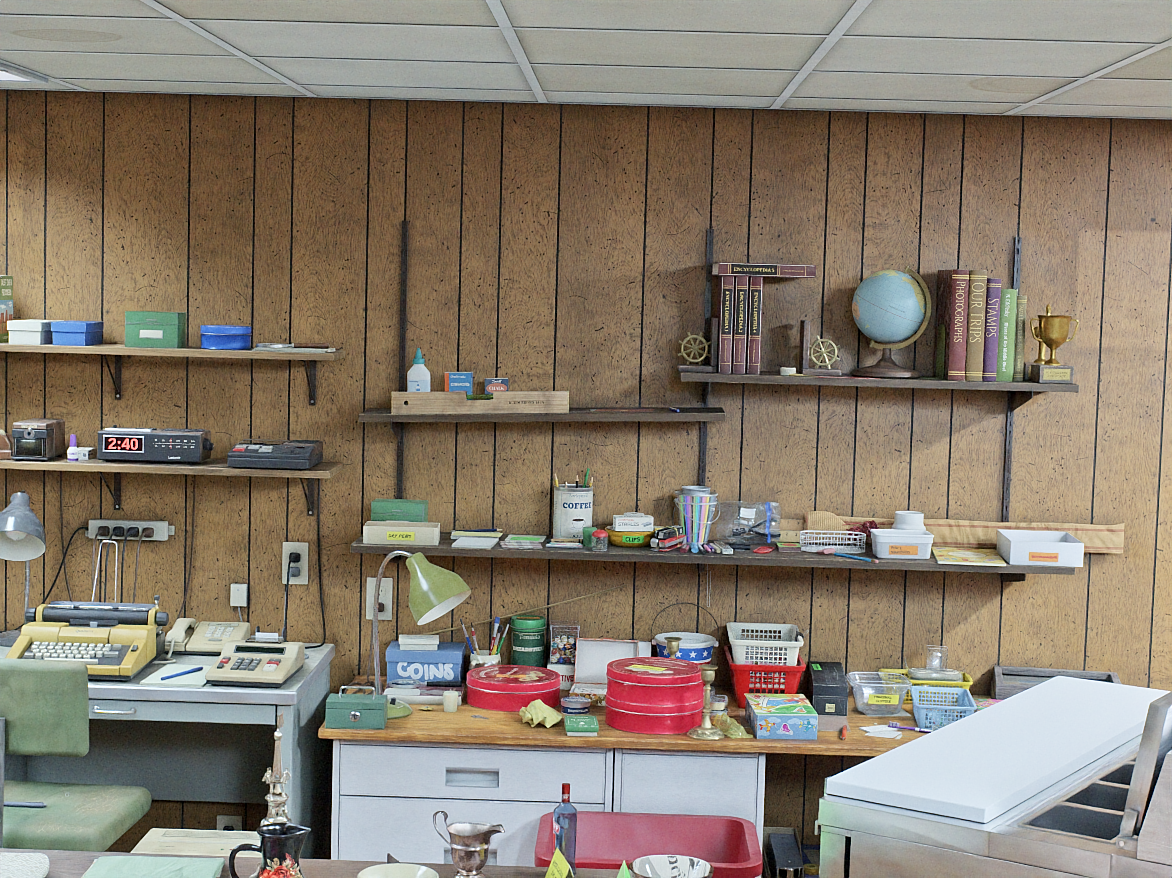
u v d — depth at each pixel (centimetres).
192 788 523.8
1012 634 521.5
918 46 371.9
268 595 525.3
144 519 524.4
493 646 518.1
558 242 515.9
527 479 521.1
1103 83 428.3
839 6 321.6
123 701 463.7
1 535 498.8
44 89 513.4
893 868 318.3
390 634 525.4
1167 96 452.5
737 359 495.5
